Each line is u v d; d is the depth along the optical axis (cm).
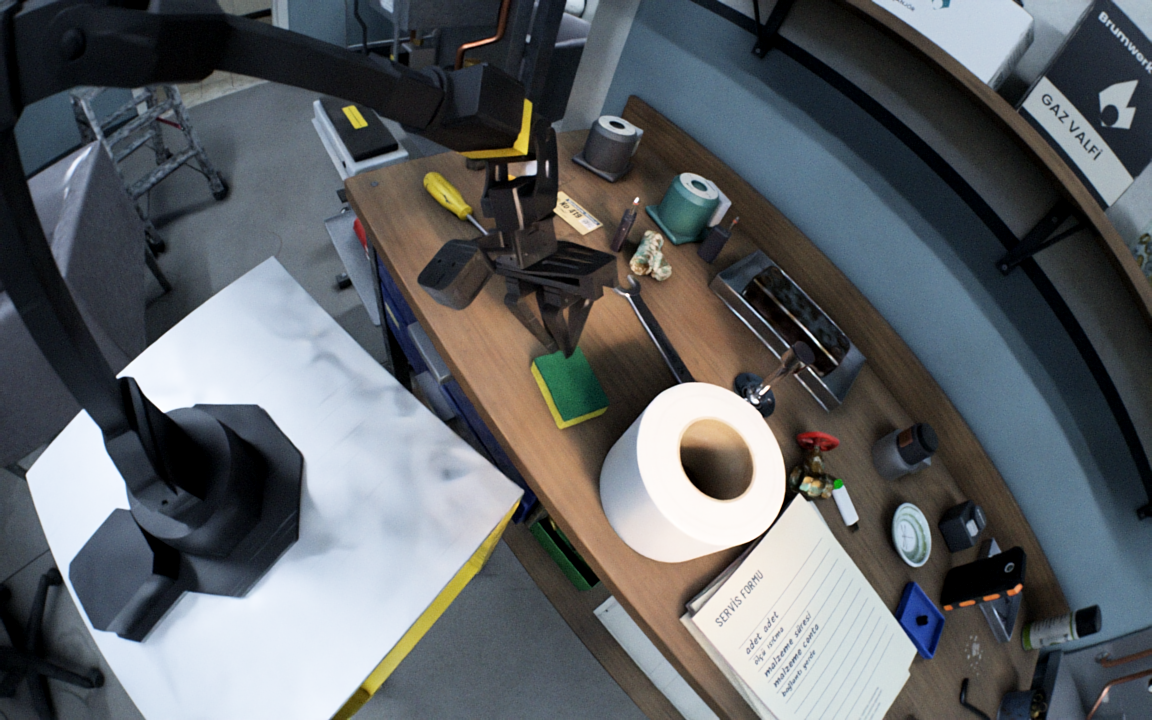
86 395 14.0
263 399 39.3
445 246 31.7
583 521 40.6
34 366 45.4
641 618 37.3
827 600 40.1
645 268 61.5
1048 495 46.2
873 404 62.9
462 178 62.7
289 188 164.4
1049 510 46.4
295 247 148.9
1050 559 46.8
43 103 83.8
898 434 54.1
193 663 23.3
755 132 67.1
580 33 189.5
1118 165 18.7
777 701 32.8
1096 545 38.1
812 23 49.2
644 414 36.5
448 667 94.5
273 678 26.0
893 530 47.9
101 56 5.4
